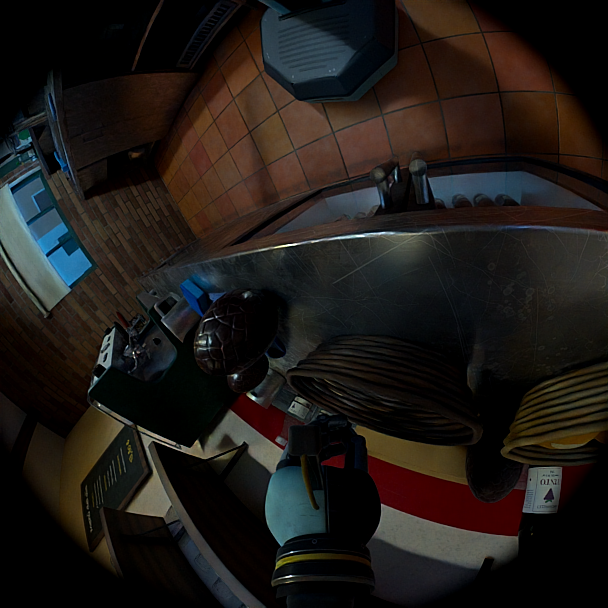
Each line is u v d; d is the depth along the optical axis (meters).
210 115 0.887
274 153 0.936
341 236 0.129
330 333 0.223
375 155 0.711
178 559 0.191
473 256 0.085
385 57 0.315
